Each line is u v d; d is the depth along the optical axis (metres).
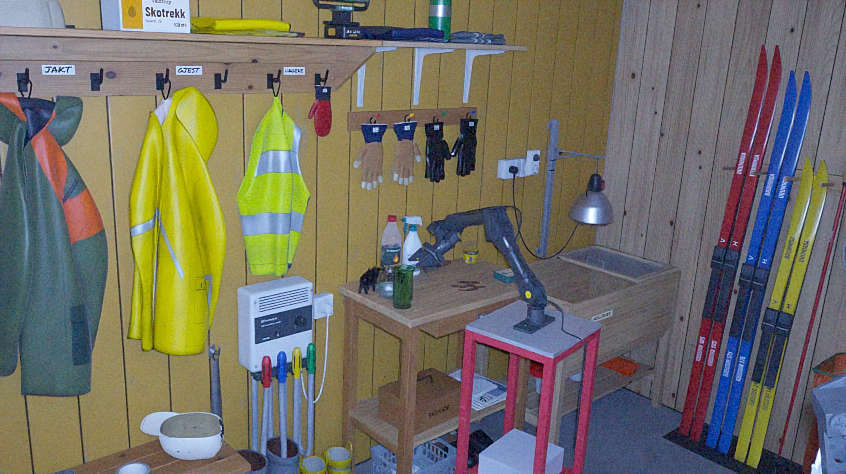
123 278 2.304
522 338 2.504
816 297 3.096
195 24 2.154
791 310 3.150
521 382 3.135
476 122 3.109
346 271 2.899
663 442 3.494
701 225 3.546
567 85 3.543
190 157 2.256
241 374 2.683
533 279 2.610
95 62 2.082
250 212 2.492
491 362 3.657
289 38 2.201
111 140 2.181
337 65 2.607
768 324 3.206
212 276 2.336
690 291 3.640
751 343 3.286
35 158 1.980
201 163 2.247
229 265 2.544
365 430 2.934
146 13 1.976
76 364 2.109
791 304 3.151
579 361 3.200
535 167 3.381
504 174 3.322
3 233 1.942
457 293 2.847
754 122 3.257
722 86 3.370
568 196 3.758
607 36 3.661
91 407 2.333
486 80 3.168
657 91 3.619
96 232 2.133
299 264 2.740
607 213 3.360
